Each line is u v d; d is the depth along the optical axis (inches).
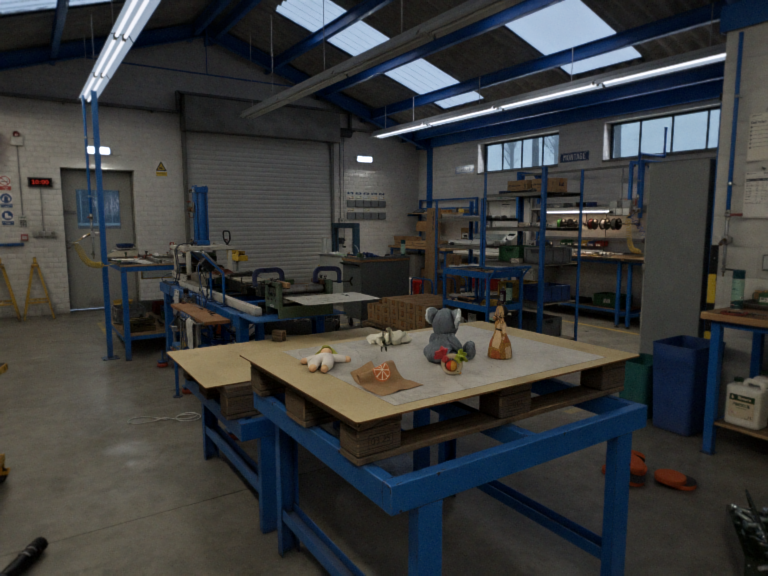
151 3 164.89
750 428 122.98
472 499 108.18
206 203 204.22
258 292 152.03
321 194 407.01
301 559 89.09
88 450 131.43
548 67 270.21
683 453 129.39
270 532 96.81
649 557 89.52
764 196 137.08
